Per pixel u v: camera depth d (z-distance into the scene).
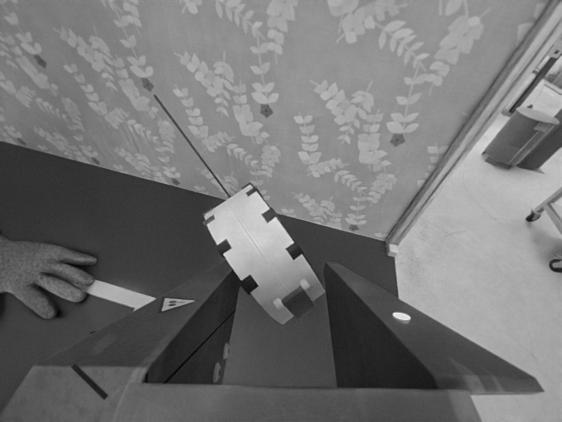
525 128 2.394
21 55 0.424
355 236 0.525
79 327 0.341
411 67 0.300
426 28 0.271
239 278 0.109
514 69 0.262
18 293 0.347
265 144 0.430
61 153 0.590
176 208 0.521
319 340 0.367
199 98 0.399
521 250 1.821
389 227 0.495
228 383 0.316
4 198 0.485
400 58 0.296
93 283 0.386
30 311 0.347
